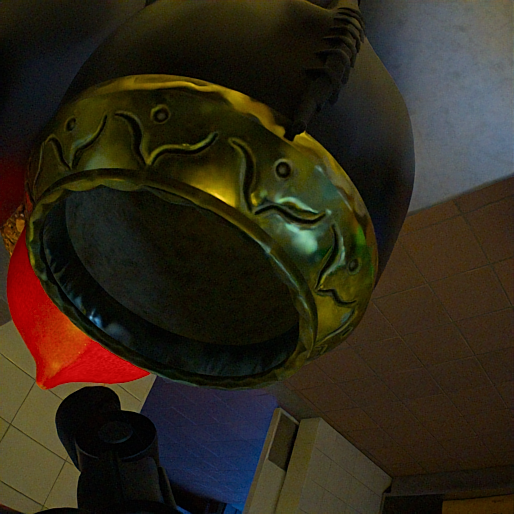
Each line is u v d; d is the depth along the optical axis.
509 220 1.207
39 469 1.258
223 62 0.077
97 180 0.073
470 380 1.744
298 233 0.075
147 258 0.138
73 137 0.077
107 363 0.170
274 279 0.143
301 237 0.076
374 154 0.086
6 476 1.181
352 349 1.816
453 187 0.184
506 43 0.138
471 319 1.512
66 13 0.116
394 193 0.093
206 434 2.865
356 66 0.087
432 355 1.703
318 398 2.152
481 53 0.144
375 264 0.089
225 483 3.514
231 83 0.075
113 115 0.074
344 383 2.002
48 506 1.238
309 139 0.076
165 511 0.071
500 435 1.972
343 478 2.268
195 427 2.834
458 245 1.321
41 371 0.165
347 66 0.081
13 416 1.255
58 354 0.164
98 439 0.089
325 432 2.268
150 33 0.084
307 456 2.151
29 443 1.264
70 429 0.096
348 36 0.085
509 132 0.160
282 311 0.125
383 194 0.089
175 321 0.125
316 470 2.138
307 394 2.154
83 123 0.077
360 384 1.974
